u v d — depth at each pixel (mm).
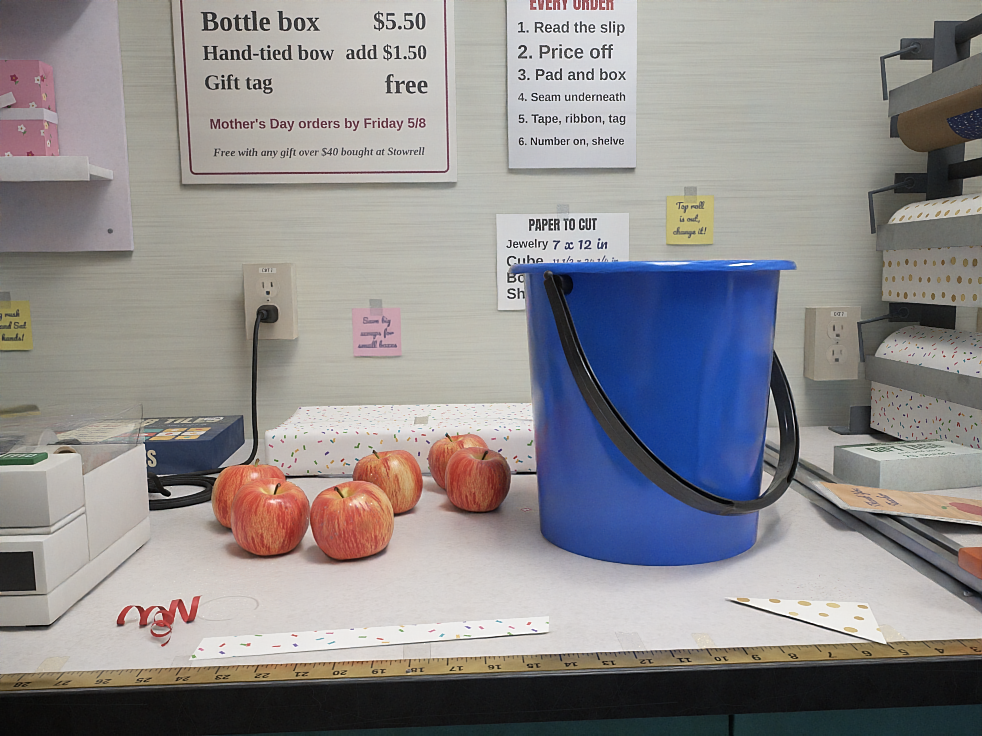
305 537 812
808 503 905
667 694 536
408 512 892
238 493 758
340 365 1295
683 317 681
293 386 1295
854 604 632
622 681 534
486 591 669
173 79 1231
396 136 1251
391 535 759
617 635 585
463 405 1219
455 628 597
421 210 1273
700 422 700
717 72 1270
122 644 581
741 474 730
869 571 701
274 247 1268
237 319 1279
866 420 1269
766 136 1286
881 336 1334
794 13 1265
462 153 1265
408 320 1292
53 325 1266
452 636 584
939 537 734
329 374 1296
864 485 957
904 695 545
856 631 583
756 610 625
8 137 1174
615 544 726
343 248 1274
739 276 689
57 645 581
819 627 594
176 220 1256
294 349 1289
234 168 1244
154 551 777
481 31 1245
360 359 1296
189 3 1213
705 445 705
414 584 686
